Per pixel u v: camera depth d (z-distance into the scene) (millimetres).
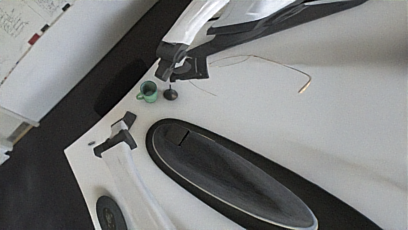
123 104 715
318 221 341
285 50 456
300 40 458
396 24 427
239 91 440
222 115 428
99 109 765
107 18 1612
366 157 355
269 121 397
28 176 1801
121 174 206
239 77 457
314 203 347
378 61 405
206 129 419
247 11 408
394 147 355
